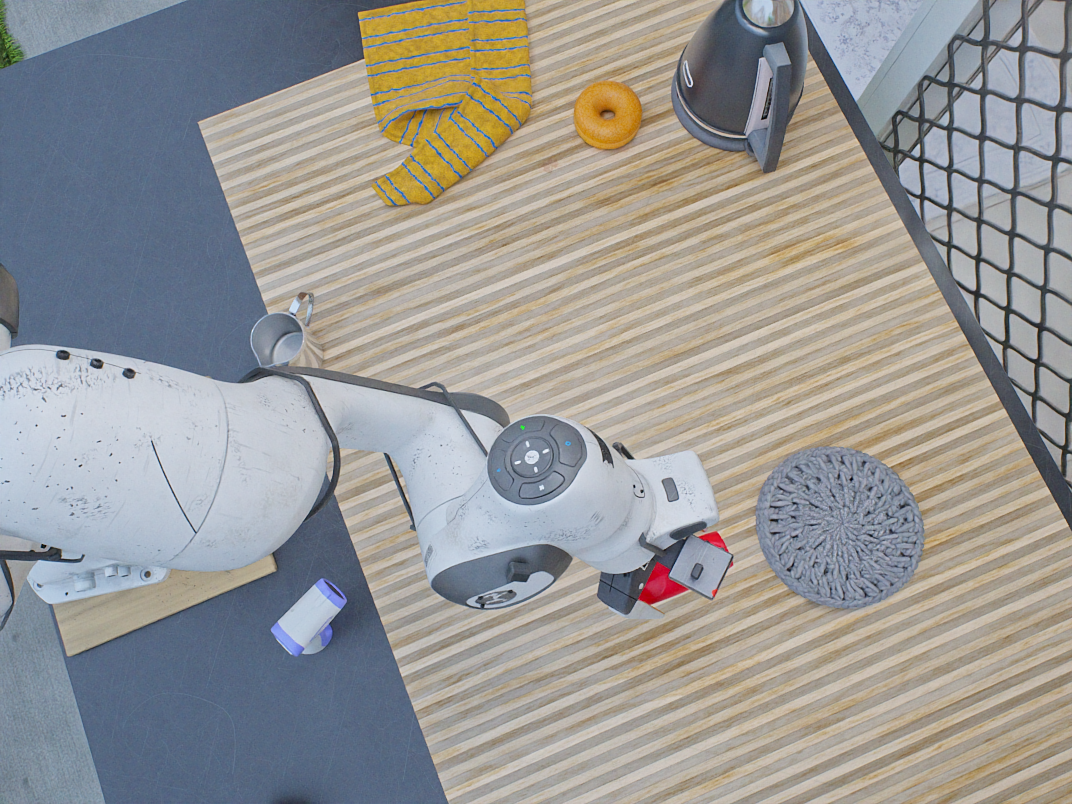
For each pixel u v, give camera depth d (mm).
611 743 978
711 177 1120
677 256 1098
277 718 992
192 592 1012
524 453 573
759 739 976
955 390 1056
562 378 1067
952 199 1250
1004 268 1205
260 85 1162
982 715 977
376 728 988
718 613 1006
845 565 993
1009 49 1026
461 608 1012
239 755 984
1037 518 1022
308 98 1154
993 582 1008
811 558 995
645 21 1169
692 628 1003
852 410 1053
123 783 980
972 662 989
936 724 976
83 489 386
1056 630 995
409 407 624
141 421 402
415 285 1096
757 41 965
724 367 1067
